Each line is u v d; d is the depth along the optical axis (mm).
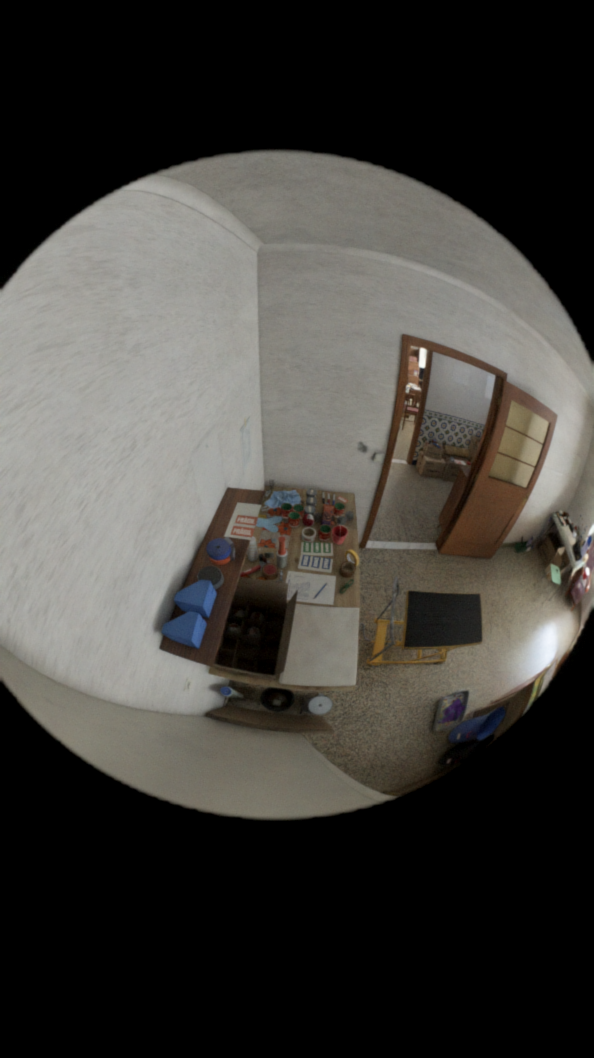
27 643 157
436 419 3323
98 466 431
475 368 2614
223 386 1090
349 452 1989
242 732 616
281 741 514
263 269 1208
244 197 352
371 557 2514
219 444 1142
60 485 324
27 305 109
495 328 1006
